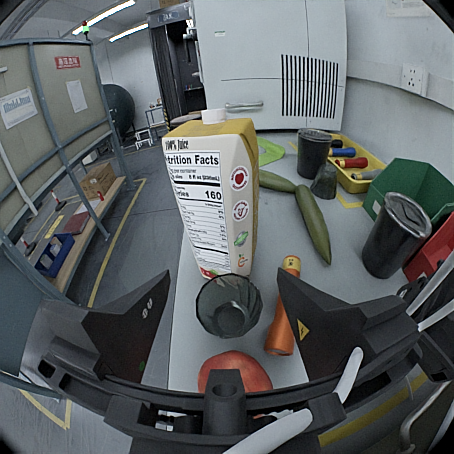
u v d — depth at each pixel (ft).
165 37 6.198
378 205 0.858
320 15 1.057
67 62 2.543
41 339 2.464
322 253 0.770
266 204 1.163
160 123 10.570
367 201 0.971
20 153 1.884
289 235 0.950
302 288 0.286
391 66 0.894
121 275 3.973
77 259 3.712
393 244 0.512
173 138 0.400
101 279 3.906
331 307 0.215
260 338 0.595
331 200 1.121
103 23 5.841
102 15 3.724
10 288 1.620
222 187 0.426
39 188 2.508
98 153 13.698
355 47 1.323
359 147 1.536
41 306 3.179
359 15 0.896
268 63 1.589
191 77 12.974
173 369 0.531
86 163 11.403
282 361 0.515
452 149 0.550
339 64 1.462
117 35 6.878
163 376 2.323
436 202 0.705
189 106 14.783
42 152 2.508
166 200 6.087
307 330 0.248
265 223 1.039
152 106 10.087
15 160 1.780
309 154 1.183
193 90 13.799
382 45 0.880
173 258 4.237
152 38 5.911
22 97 1.565
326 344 0.195
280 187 1.196
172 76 7.810
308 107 1.922
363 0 0.655
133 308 0.241
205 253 0.637
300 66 1.571
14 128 1.596
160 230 5.011
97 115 4.474
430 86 0.532
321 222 0.840
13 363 1.052
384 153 1.555
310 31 1.241
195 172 0.425
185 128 0.435
